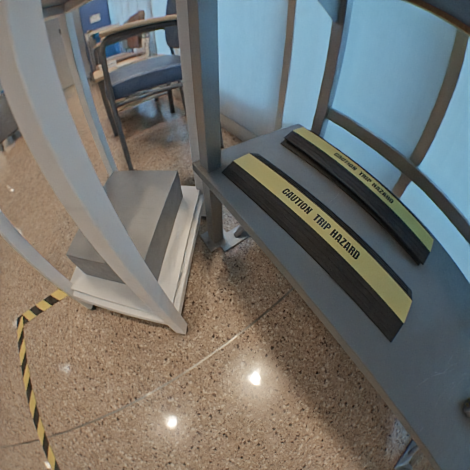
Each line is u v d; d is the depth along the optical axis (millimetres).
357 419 358
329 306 290
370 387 408
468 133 212
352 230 369
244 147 550
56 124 94
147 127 1298
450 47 143
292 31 522
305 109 683
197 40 264
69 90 3124
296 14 465
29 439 227
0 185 1083
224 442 363
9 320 475
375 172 548
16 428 226
